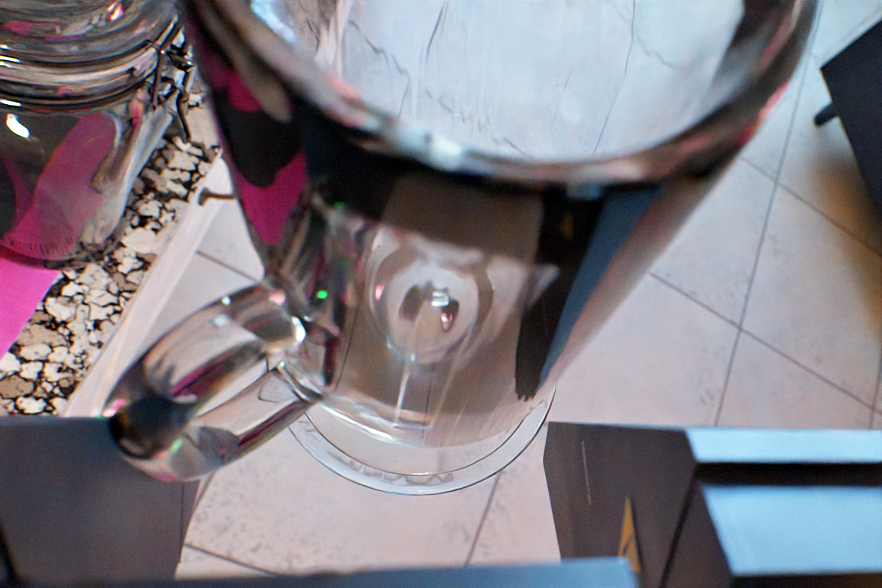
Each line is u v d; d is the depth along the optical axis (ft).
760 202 6.743
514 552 5.025
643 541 0.381
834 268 7.006
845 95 6.522
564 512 0.551
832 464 0.331
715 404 6.054
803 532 0.307
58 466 0.324
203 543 4.233
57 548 0.326
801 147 7.129
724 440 0.328
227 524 4.302
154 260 1.565
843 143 7.411
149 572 0.450
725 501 0.312
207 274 4.527
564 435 0.556
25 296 1.452
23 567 0.297
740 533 0.301
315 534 4.494
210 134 1.663
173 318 4.398
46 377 1.441
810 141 7.202
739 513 0.308
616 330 5.763
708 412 6.005
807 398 6.525
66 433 0.331
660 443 0.360
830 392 6.664
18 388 1.420
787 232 6.822
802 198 7.002
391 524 4.701
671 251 6.168
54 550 0.323
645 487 0.380
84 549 0.354
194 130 1.650
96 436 0.364
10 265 1.452
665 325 5.986
